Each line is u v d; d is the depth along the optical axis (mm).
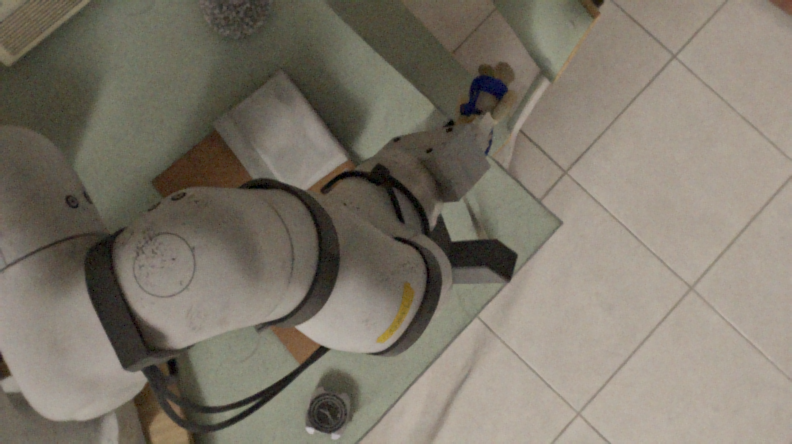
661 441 1655
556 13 969
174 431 901
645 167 1729
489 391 1666
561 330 1683
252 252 482
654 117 1744
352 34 980
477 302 938
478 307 937
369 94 970
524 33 1056
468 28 1768
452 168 732
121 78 971
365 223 609
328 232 566
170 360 551
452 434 1655
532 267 1700
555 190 1722
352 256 581
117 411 839
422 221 716
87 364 487
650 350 1679
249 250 481
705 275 1700
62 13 952
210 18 965
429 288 622
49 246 505
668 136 1738
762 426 1659
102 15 982
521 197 954
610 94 1750
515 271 944
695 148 1735
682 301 1692
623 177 1726
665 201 1720
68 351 487
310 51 977
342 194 702
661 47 1764
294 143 939
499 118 807
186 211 479
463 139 742
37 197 508
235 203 491
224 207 483
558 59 1020
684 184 1725
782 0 1729
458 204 953
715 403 1665
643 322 1686
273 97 945
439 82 1284
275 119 943
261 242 490
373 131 964
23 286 494
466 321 935
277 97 945
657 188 1723
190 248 471
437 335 933
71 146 960
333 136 938
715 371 1674
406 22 1297
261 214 506
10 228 499
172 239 473
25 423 680
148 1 984
